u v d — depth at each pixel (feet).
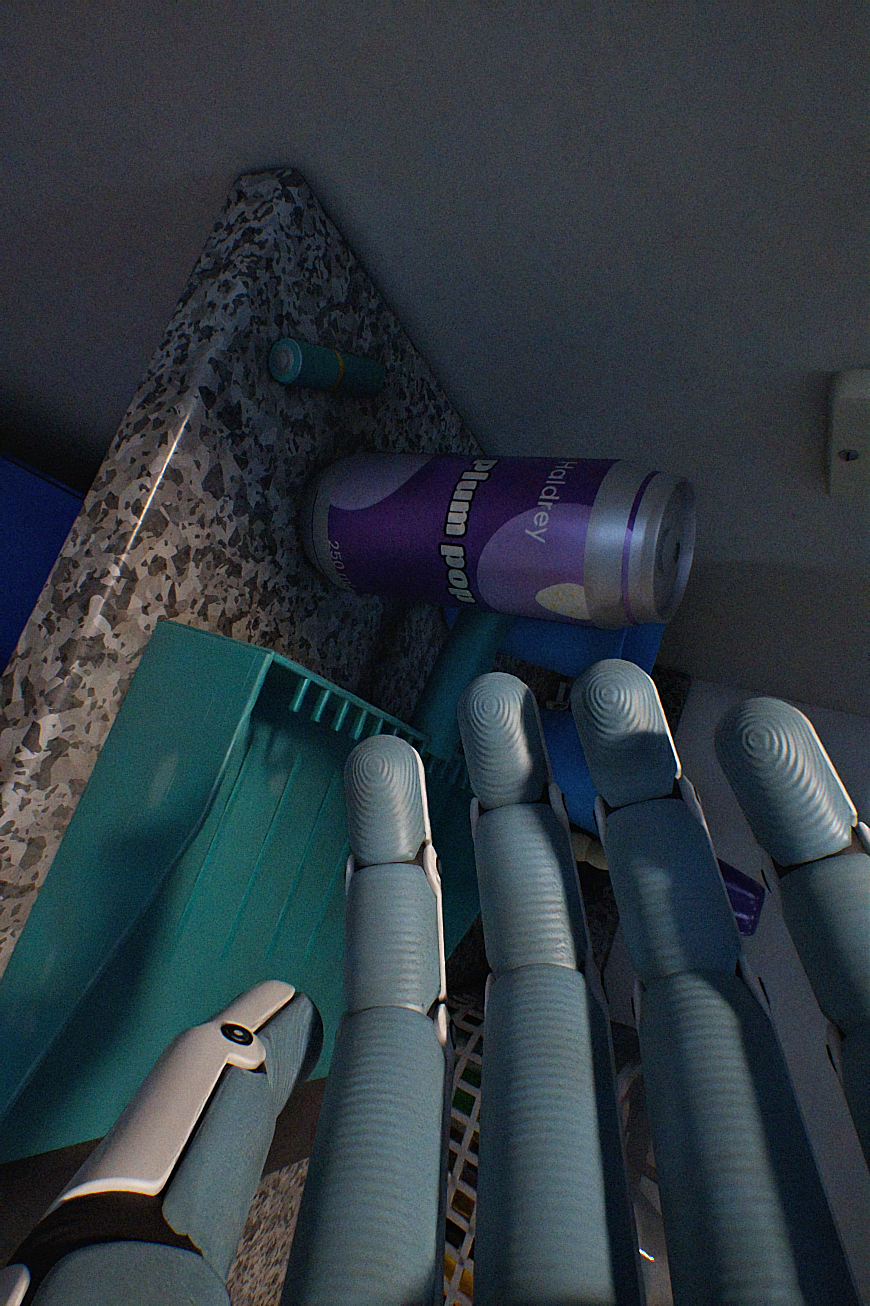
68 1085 0.819
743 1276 0.224
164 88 0.808
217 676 0.742
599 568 0.731
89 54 0.801
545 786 0.424
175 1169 0.246
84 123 0.903
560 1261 0.250
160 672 0.777
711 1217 0.241
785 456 1.032
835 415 0.873
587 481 0.749
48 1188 0.818
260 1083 0.309
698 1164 0.256
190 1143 0.258
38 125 0.936
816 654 1.684
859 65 0.552
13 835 0.717
